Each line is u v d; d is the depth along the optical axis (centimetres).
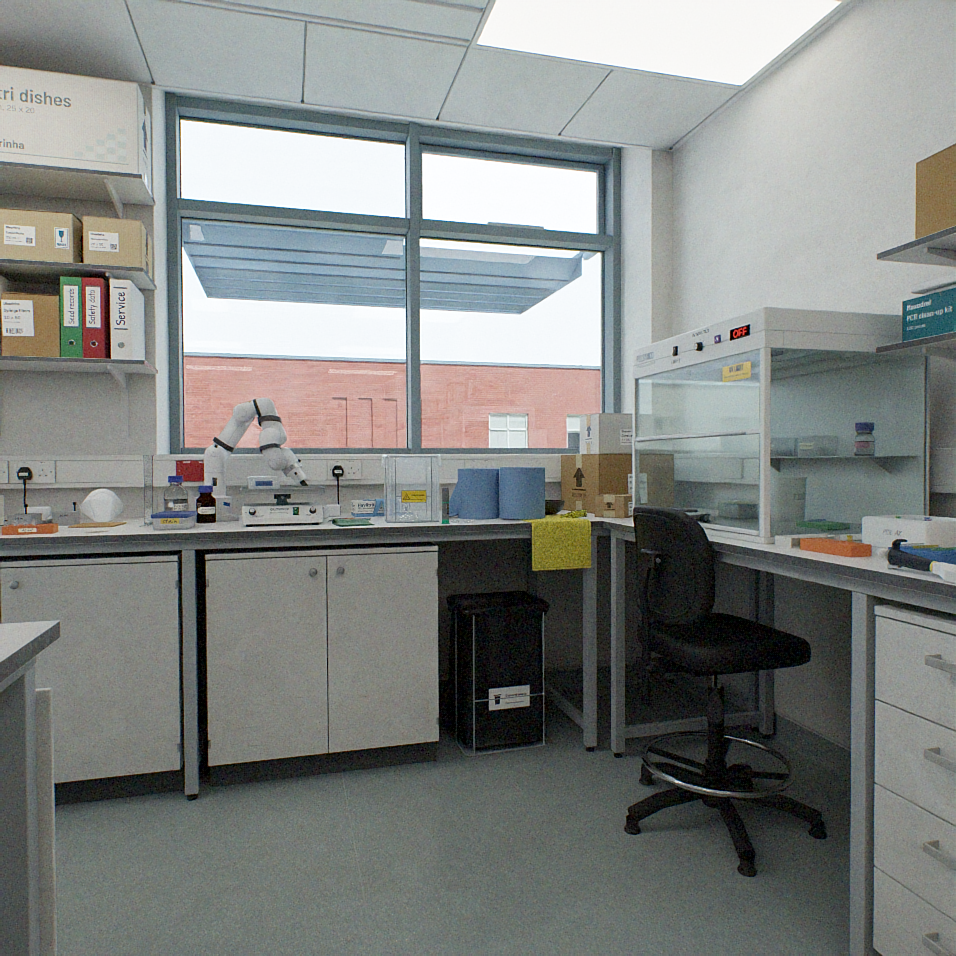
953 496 206.2
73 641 223.5
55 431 283.2
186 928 168.1
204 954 159.2
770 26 252.0
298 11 242.1
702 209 328.6
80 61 271.6
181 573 238.5
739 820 198.6
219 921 170.6
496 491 277.6
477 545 328.5
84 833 211.6
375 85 289.9
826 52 252.7
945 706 130.8
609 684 348.8
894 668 141.7
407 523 257.1
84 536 219.0
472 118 318.1
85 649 224.4
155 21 247.3
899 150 223.2
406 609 251.4
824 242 254.5
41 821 100.3
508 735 271.0
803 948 160.3
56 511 257.6
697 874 189.1
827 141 252.7
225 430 287.6
